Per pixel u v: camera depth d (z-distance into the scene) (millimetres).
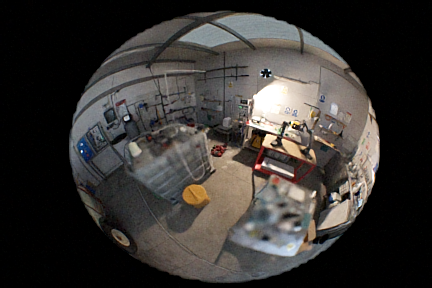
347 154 979
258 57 1243
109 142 1240
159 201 1241
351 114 572
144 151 888
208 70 2083
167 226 862
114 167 1573
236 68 1723
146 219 843
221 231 919
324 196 1075
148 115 2148
